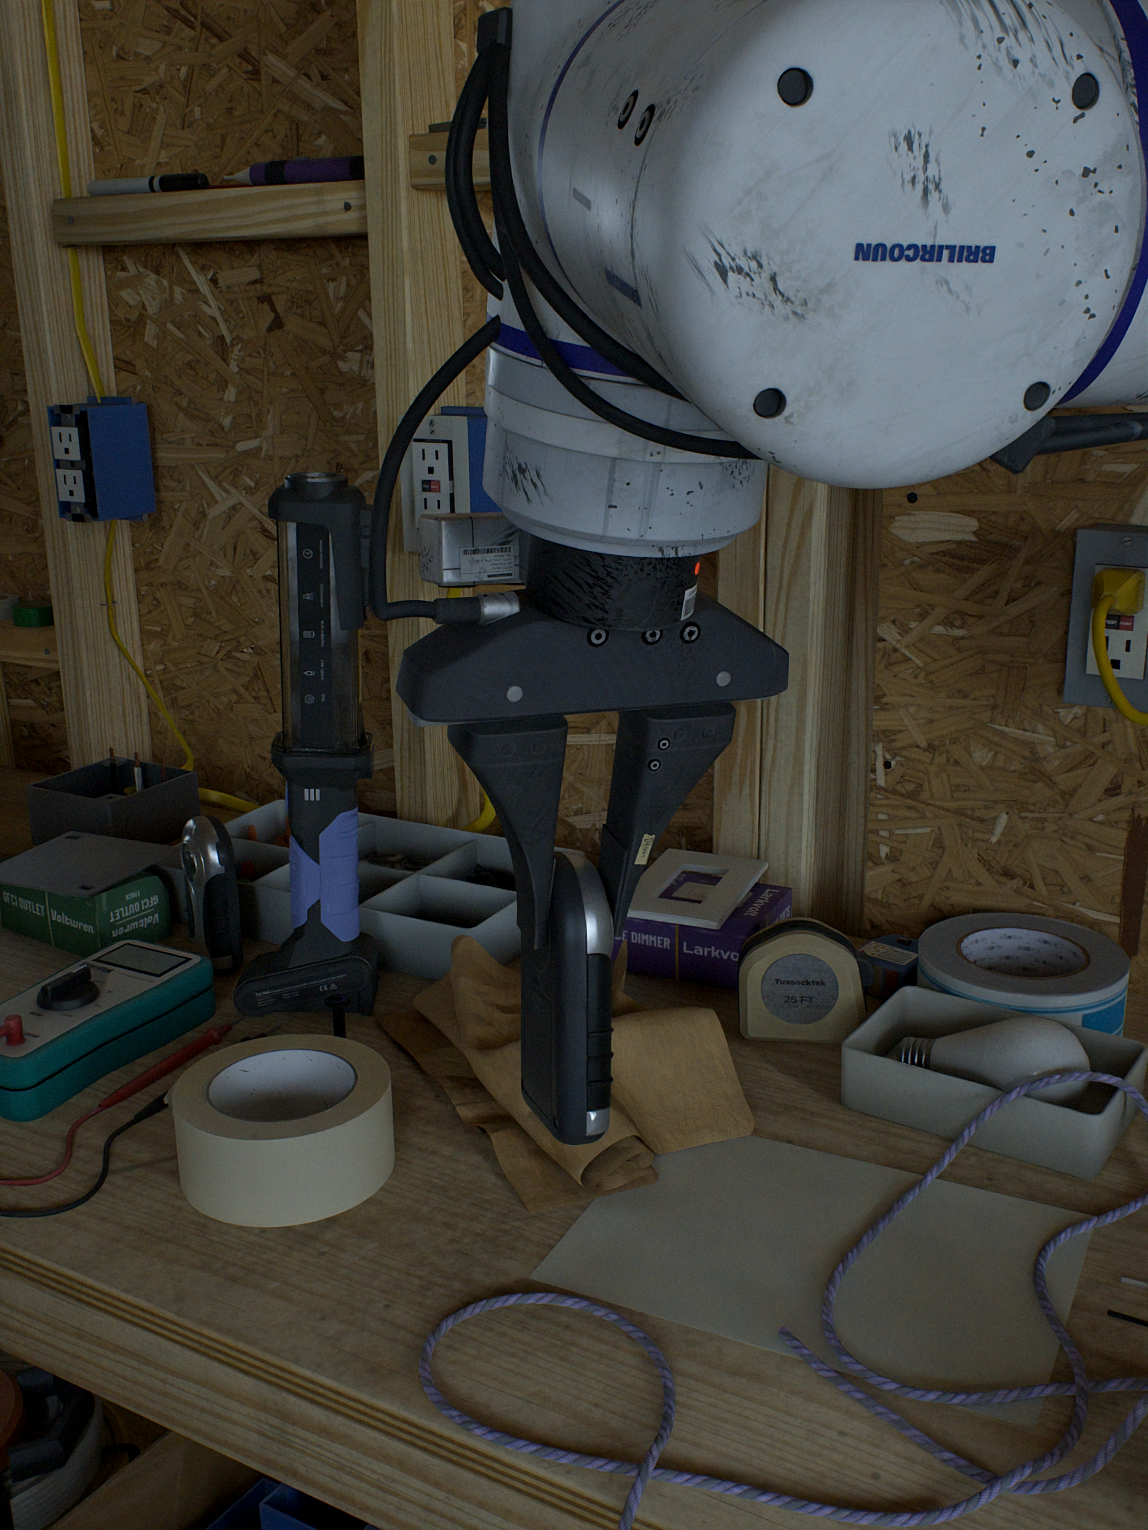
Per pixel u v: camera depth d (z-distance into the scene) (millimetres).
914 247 288
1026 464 373
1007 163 284
